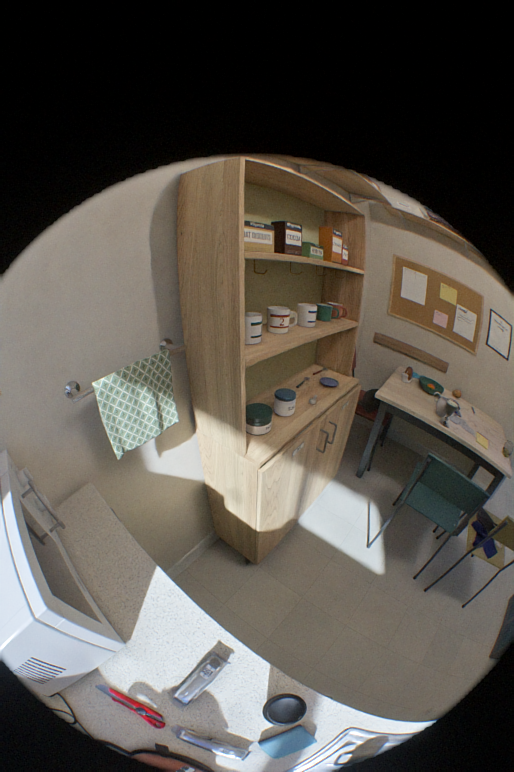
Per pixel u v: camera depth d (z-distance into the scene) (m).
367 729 0.229
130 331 0.593
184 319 0.674
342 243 0.772
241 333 0.584
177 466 1.023
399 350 1.769
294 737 0.233
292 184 0.412
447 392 1.576
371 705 0.768
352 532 1.602
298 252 0.623
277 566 1.453
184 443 0.994
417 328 1.548
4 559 0.223
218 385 0.748
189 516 1.253
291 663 1.038
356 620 1.184
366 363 2.077
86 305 0.447
